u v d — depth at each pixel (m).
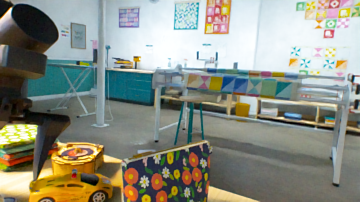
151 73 5.798
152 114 5.119
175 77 3.674
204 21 5.786
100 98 3.995
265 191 2.273
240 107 4.821
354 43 4.496
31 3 5.601
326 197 2.251
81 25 6.744
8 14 0.333
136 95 6.016
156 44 6.450
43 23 0.364
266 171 2.697
